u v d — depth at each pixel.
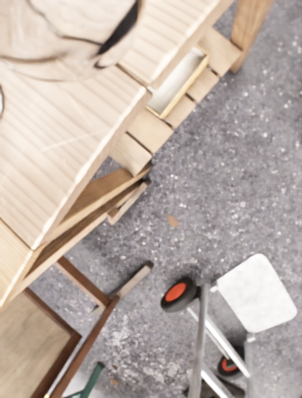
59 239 0.432
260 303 0.932
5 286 0.220
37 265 0.365
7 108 0.144
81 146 0.138
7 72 0.133
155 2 0.091
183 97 0.530
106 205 0.616
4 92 0.139
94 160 0.141
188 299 0.888
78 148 0.139
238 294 0.954
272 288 0.887
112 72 0.114
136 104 0.120
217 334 0.806
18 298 0.884
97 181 0.510
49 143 0.144
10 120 0.147
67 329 0.927
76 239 0.507
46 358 0.784
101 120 0.127
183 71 0.498
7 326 0.773
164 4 0.090
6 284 0.218
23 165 0.157
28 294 0.921
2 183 0.171
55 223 0.182
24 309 0.868
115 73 0.113
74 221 0.418
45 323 0.887
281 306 0.900
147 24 0.097
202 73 0.490
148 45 0.102
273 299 0.902
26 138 0.148
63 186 0.153
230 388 1.165
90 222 0.525
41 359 0.769
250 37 0.356
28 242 0.184
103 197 0.484
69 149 0.141
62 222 0.354
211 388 1.213
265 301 0.920
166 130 0.580
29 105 0.138
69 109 0.131
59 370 0.775
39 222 0.172
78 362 0.778
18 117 0.144
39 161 0.152
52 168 0.151
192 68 0.489
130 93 0.116
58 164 0.148
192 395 0.524
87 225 0.511
